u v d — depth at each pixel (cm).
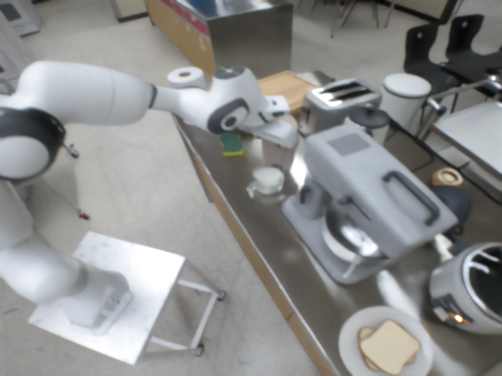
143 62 339.3
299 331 102.1
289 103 110.1
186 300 154.6
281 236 79.0
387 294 66.7
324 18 398.5
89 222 191.5
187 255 172.1
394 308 62.7
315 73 131.5
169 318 148.6
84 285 62.5
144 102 44.4
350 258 58.9
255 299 152.9
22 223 43.0
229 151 97.6
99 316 70.3
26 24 446.9
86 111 38.4
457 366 55.2
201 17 196.4
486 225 76.0
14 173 31.8
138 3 434.3
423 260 71.3
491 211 78.8
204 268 166.2
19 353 138.5
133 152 232.9
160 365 133.4
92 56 368.4
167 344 122.8
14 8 420.9
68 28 463.5
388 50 322.7
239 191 89.7
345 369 57.1
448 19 365.3
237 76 55.2
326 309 65.7
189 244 176.7
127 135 247.7
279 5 201.1
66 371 132.5
